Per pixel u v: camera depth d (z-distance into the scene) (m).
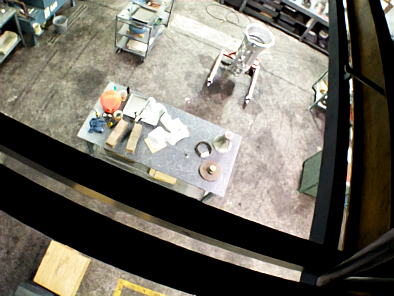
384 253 0.142
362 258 0.182
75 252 2.962
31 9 3.783
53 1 4.024
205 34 5.345
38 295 2.404
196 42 5.186
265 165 4.505
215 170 3.250
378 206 0.584
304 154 4.821
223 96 4.826
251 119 4.793
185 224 0.318
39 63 4.104
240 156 4.444
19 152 0.293
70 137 3.796
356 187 0.672
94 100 4.132
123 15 3.871
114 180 0.360
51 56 4.220
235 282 0.348
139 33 4.159
